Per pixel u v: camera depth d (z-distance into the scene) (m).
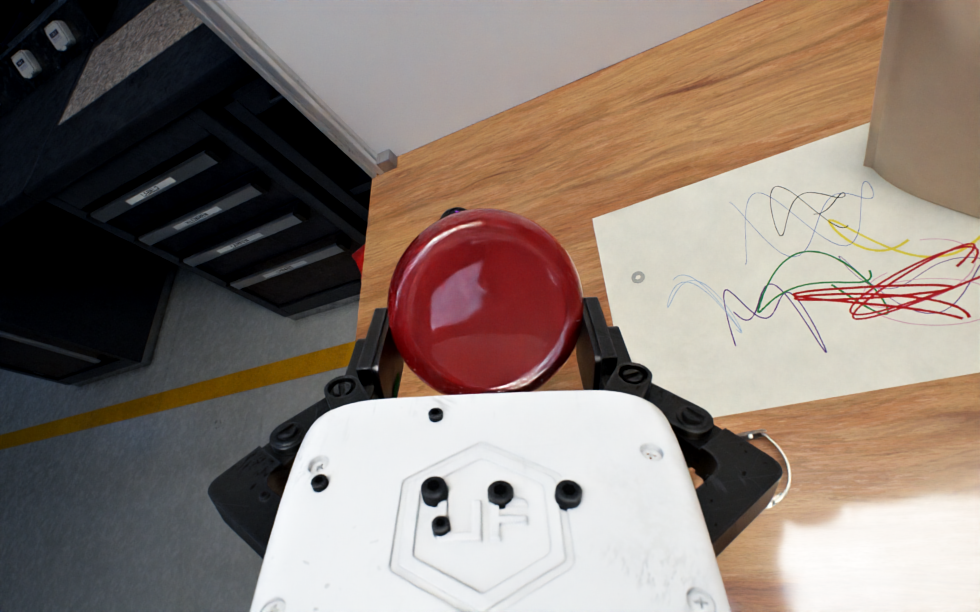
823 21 0.656
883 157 0.525
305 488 0.123
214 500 0.146
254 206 1.532
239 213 1.561
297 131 1.353
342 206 1.591
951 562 0.414
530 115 0.848
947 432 0.446
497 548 0.106
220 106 1.248
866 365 0.492
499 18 0.732
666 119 0.714
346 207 1.608
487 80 0.826
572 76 0.821
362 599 0.099
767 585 0.464
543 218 0.751
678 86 0.726
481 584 0.100
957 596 0.405
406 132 0.924
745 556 0.480
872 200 0.546
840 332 0.513
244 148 1.306
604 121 0.766
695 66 0.725
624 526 0.108
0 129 1.879
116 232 1.612
